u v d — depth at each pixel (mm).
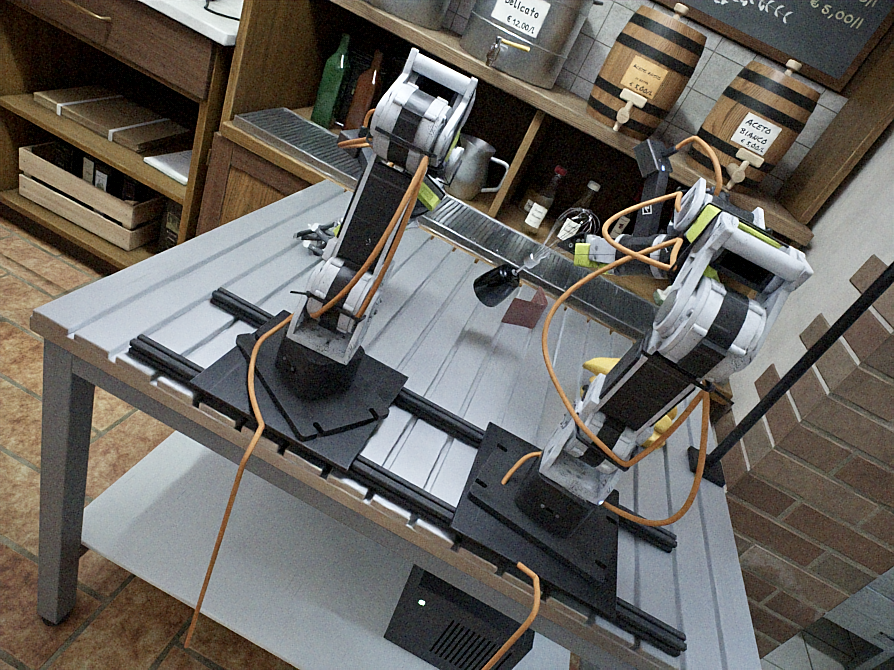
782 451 1126
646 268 725
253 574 1038
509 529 657
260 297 859
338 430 668
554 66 1474
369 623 1052
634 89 1362
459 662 1010
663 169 710
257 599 1006
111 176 1770
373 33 1807
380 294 661
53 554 929
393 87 596
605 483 658
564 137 1776
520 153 1510
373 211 622
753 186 1423
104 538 985
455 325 1023
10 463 1259
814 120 1572
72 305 697
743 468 1183
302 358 656
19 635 1025
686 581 743
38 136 1818
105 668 1037
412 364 879
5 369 1439
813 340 1184
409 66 611
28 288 1682
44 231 1848
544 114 1451
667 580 731
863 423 1053
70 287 1753
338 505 683
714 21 1527
